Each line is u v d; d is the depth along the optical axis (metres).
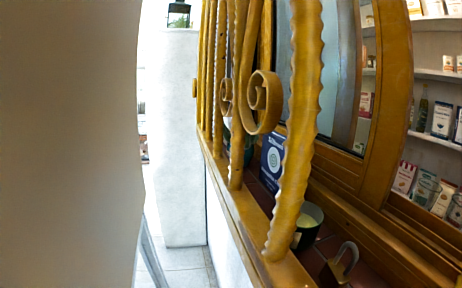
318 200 0.289
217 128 0.378
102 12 0.170
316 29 0.089
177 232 1.054
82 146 0.160
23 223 0.052
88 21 0.141
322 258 0.194
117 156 0.281
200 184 1.010
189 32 0.793
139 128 4.654
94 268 0.125
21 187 0.059
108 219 0.204
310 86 0.100
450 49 0.390
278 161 0.352
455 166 0.433
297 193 0.117
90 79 0.175
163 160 0.917
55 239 0.082
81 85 0.154
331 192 0.295
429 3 0.377
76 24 0.118
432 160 0.609
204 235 1.117
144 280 0.766
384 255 0.139
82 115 0.161
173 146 0.915
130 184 0.346
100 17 0.168
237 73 0.225
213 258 0.941
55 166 0.106
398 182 0.785
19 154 0.062
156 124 0.863
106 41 0.206
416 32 0.604
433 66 0.551
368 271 0.149
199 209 1.051
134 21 0.333
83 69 0.154
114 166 0.262
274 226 0.129
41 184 0.083
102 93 0.217
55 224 0.088
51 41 0.086
